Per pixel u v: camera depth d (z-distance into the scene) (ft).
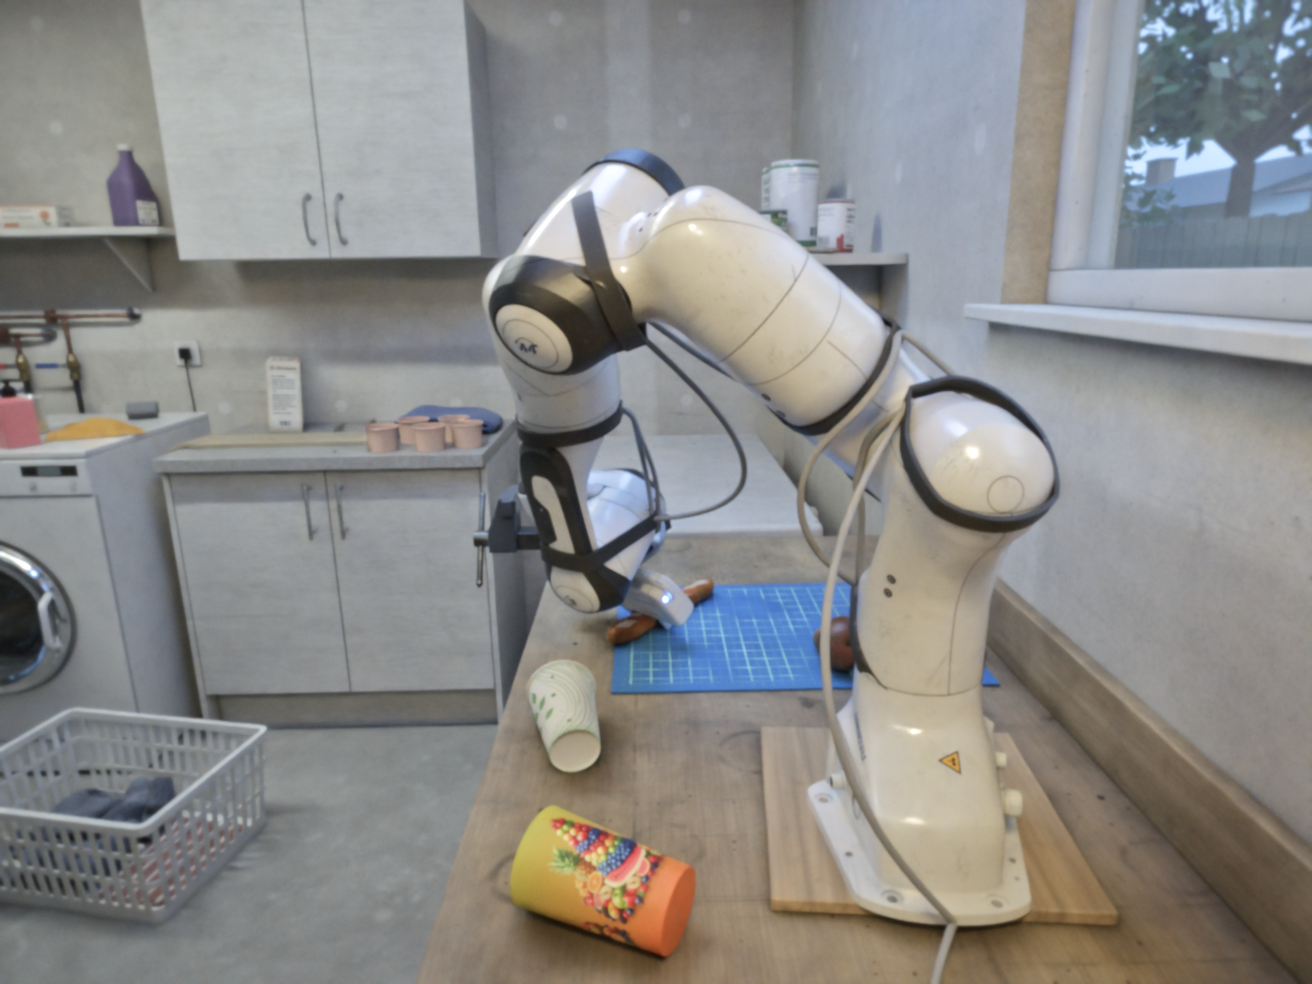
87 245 9.227
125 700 7.917
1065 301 3.575
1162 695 2.615
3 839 6.221
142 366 9.569
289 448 8.279
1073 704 3.014
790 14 8.777
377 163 8.086
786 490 7.064
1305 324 2.202
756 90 8.956
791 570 4.776
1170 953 2.070
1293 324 2.209
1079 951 2.080
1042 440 2.085
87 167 9.026
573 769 2.871
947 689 2.306
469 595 8.387
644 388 9.739
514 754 2.974
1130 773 2.660
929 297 4.712
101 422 8.049
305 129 7.998
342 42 7.815
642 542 3.236
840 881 2.269
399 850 6.984
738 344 2.055
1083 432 3.063
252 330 9.491
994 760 2.349
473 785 7.864
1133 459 2.749
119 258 9.268
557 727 2.829
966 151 4.131
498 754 2.976
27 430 7.478
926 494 1.969
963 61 4.148
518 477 9.979
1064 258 3.586
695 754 2.958
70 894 6.286
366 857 6.905
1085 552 3.065
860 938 2.130
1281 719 2.120
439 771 8.095
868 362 2.088
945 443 1.960
